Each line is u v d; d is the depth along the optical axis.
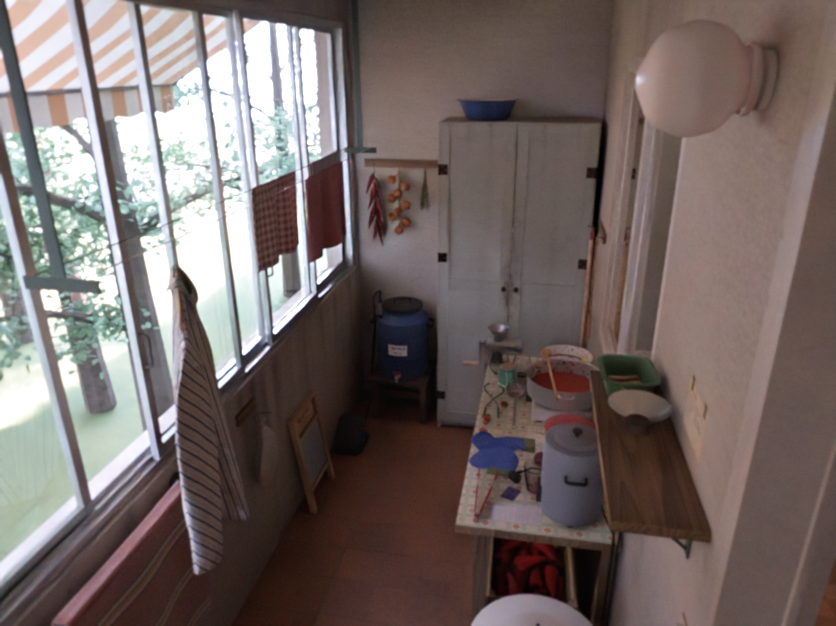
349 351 4.044
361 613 2.639
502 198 3.381
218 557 1.637
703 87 0.886
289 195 2.525
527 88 3.528
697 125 0.929
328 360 3.630
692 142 1.382
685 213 1.406
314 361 3.393
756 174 0.959
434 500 3.327
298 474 3.258
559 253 3.428
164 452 2.071
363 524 3.156
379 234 3.992
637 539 1.716
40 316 1.560
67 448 1.690
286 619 2.612
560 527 1.971
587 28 3.359
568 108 3.524
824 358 0.802
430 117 3.692
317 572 2.857
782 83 0.875
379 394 4.088
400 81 3.652
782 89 0.874
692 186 1.358
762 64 0.894
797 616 0.939
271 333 2.872
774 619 0.962
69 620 1.498
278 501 3.010
